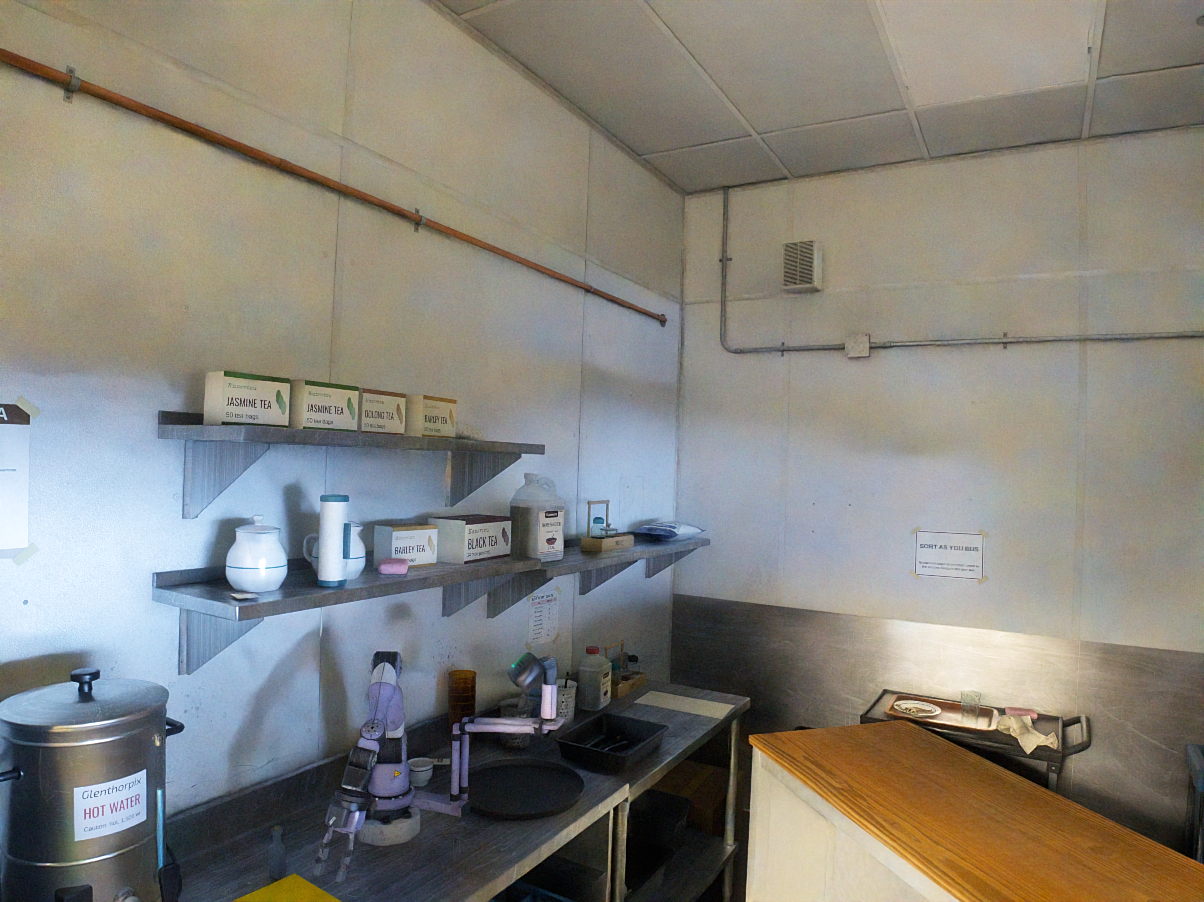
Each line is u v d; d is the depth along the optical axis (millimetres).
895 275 3291
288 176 1802
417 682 2227
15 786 1034
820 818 2511
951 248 3178
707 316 3731
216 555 1663
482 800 1927
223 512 1677
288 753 1833
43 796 1031
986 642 3059
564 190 2858
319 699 1914
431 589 2275
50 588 1363
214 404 1497
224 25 1635
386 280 2091
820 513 3424
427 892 1501
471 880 1555
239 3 1663
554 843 1760
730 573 3629
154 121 1510
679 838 2927
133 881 1100
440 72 2251
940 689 3140
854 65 2496
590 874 2063
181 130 1562
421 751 2196
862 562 3324
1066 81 2488
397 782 1717
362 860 1611
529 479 2703
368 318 2038
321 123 1880
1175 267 2764
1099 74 2437
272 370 1781
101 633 1445
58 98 1346
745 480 3607
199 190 1604
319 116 1874
